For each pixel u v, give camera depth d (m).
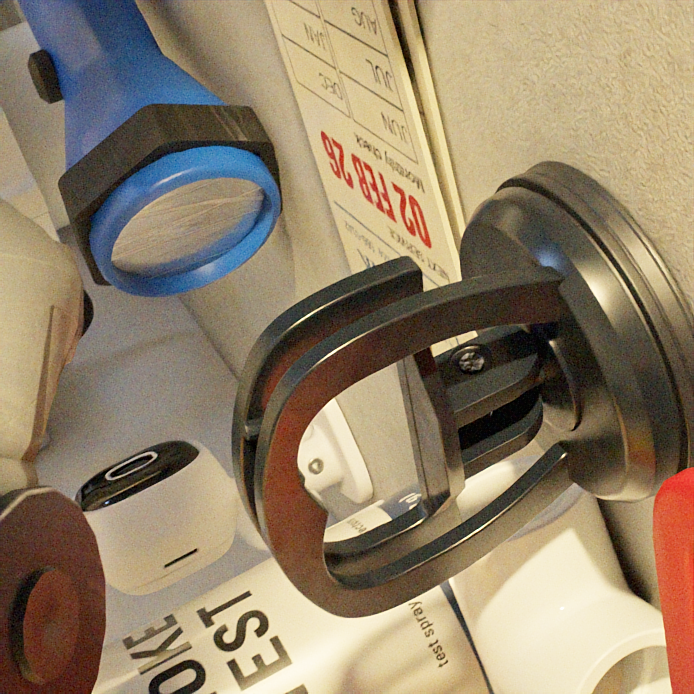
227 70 0.406
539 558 0.275
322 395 0.211
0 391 0.078
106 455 0.619
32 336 0.080
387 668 0.360
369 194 0.322
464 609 0.290
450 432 0.229
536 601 0.278
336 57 0.300
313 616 0.363
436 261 0.301
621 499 0.240
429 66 0.269
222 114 0.389
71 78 0.412
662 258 0.219
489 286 0.214
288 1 0.312
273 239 0.448
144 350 0.661
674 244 0.214
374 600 0.249
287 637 0.361
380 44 0.274
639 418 0.221
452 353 0.236
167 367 0.651
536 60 0.228
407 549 0.259
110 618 0.558
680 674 0.200
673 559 0.183
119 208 0.377
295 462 0.217
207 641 0.363
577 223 0.225
